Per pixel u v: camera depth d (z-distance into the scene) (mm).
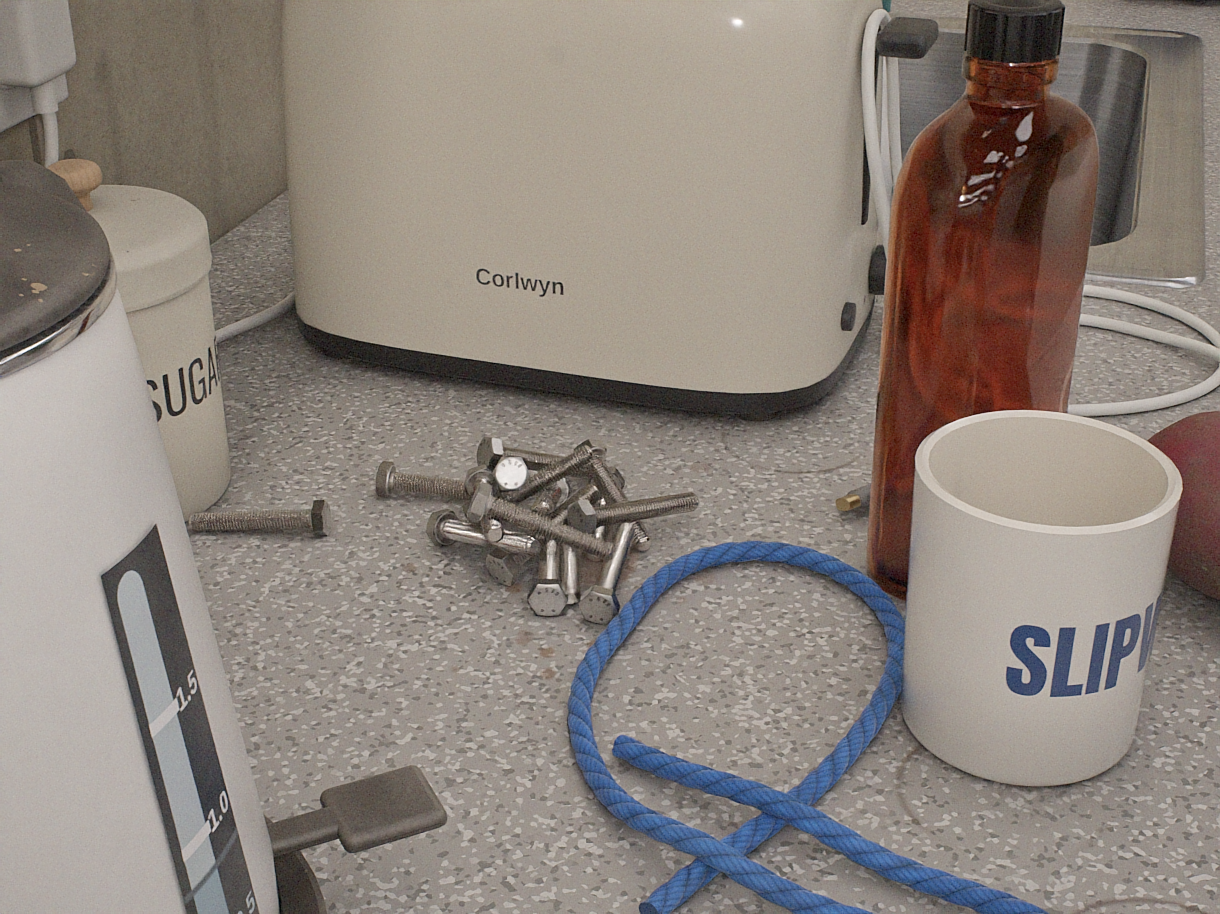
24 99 784
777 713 589
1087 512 579
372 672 612
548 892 512
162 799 387
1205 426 624
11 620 347
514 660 618
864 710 578
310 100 781
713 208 734
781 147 721
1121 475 564
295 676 610
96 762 370
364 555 682
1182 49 1326
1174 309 879
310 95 780
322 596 656
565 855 527
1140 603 527
